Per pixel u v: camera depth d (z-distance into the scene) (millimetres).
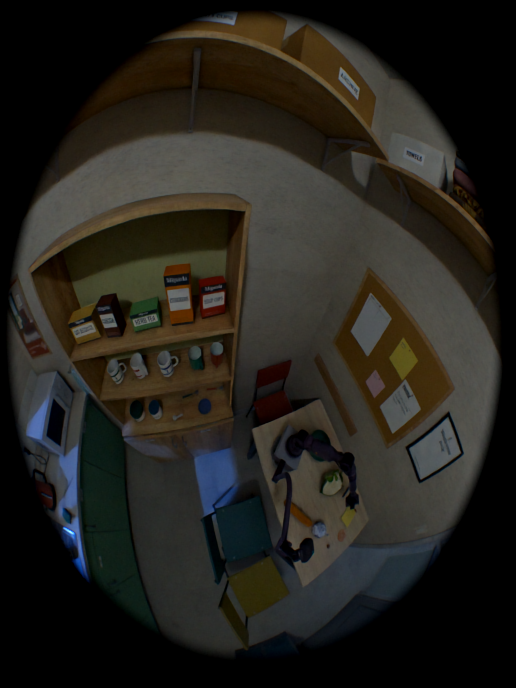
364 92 146
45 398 318
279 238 745
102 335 471
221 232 605
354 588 535
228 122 352
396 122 259
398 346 660
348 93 165
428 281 436
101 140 164
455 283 272
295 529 708
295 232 750
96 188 262
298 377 1786
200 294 584
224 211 555
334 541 630
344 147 455
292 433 971
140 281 568
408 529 344
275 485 892
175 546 840
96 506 444
